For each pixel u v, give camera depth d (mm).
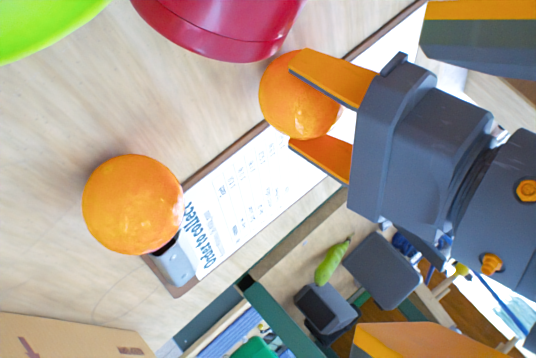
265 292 999
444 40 112
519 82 4024
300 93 461
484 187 388
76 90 371
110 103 401
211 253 698
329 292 1304
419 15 611
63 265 509
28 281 491
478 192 389
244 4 281
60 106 372
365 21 555
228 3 280
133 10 356
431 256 1224
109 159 431
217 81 466
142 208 408
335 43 547
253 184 637
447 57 114
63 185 431
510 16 101
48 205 436
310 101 462
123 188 408
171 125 467
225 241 700
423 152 404
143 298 673
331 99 466
